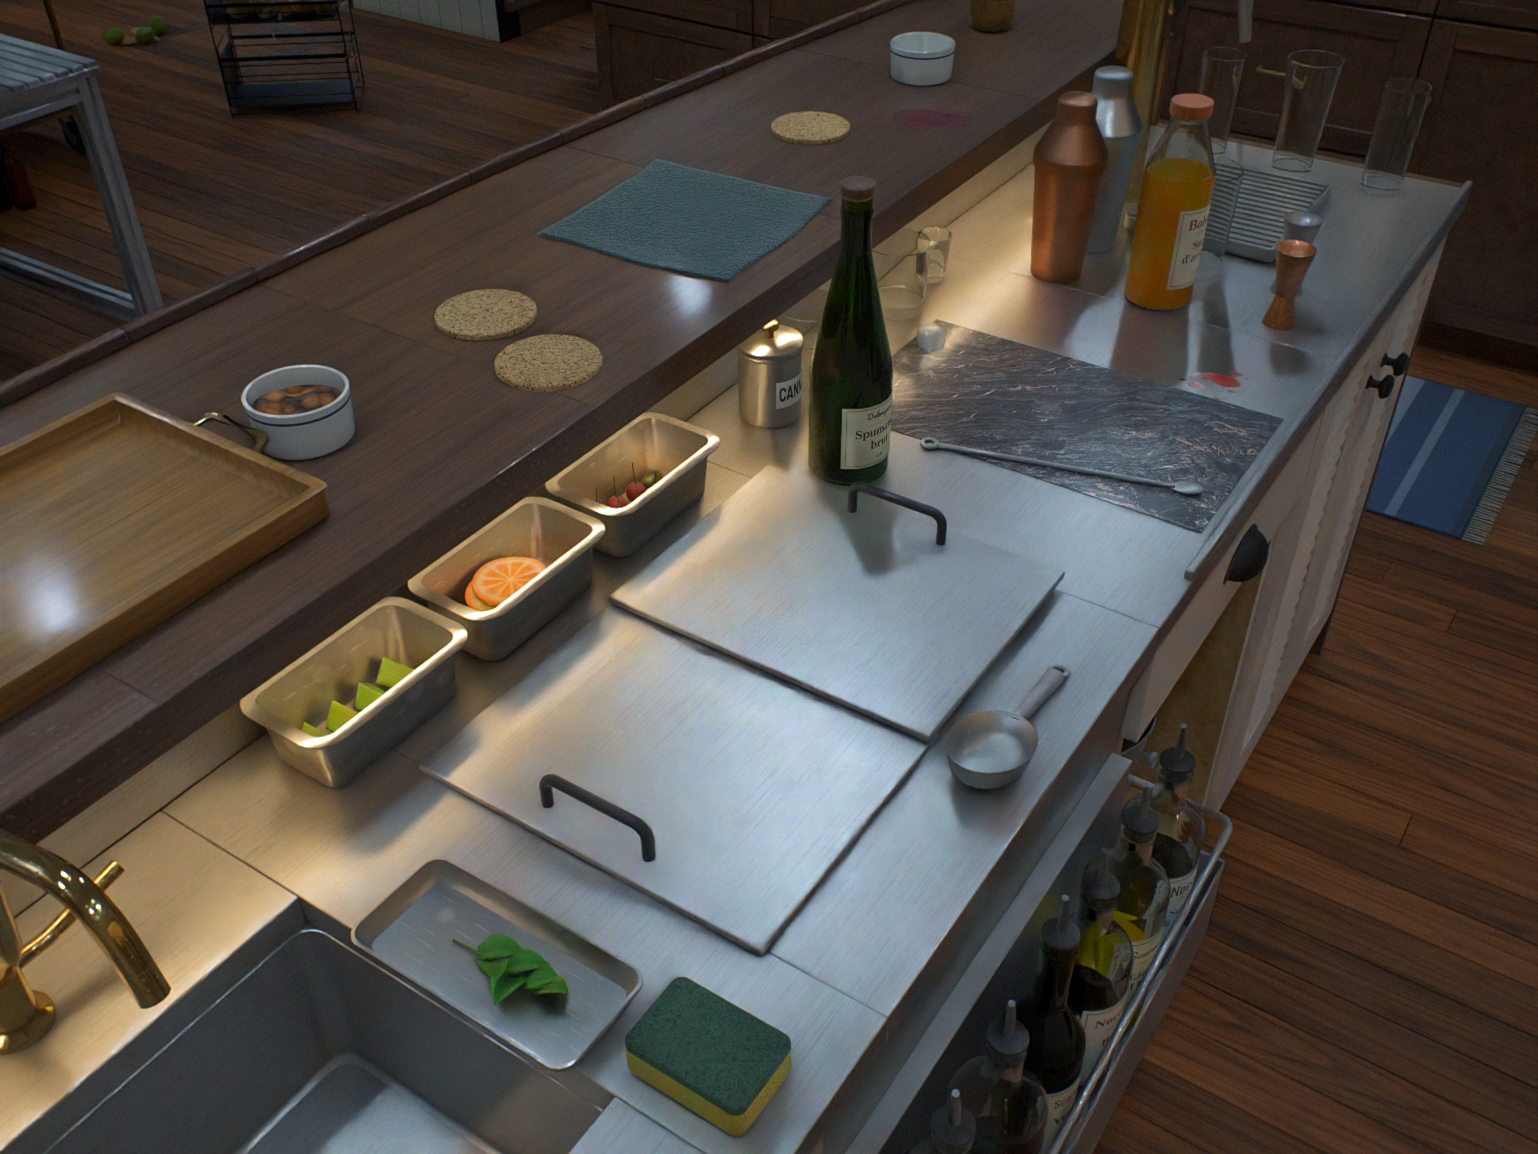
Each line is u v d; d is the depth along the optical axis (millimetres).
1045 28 2128
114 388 1311
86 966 1026
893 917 1054
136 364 1346
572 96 5024
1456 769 2421
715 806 1130
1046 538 1425
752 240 1550
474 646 1275
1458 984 2081
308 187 4397
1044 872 1345
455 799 1150
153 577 1073
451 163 4548
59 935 984
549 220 1600
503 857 1102
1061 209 1799
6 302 3796
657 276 1488
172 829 1127
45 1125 939
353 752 1149
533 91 5064
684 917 1055
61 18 5718
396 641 1264
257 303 1443
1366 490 2402
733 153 1753
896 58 1930
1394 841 2295
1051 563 1393
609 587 1367
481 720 1209
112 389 1310
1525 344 3470
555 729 1200
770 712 1215
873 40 2091
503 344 1374
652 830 1111
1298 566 2059
